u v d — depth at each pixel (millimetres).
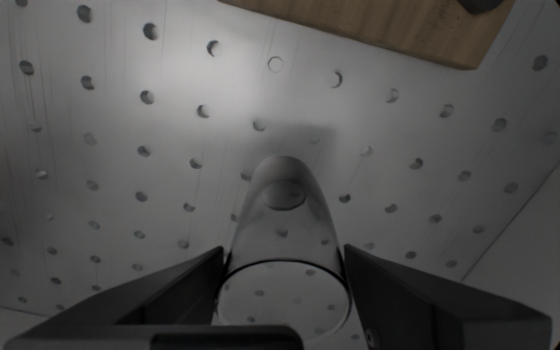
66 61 197
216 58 194
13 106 214
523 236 235
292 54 191
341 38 185
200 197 248
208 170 235
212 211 254
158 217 260
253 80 200
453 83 197
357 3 162
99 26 186
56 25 187
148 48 192
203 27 185
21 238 277
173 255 281
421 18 164
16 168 240
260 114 211
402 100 203
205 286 101
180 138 222
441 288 67
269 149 224
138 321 60
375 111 208
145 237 271
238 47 190
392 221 254
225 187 242
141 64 197
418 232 259
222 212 255
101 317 55
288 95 204
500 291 242
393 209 252
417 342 64
